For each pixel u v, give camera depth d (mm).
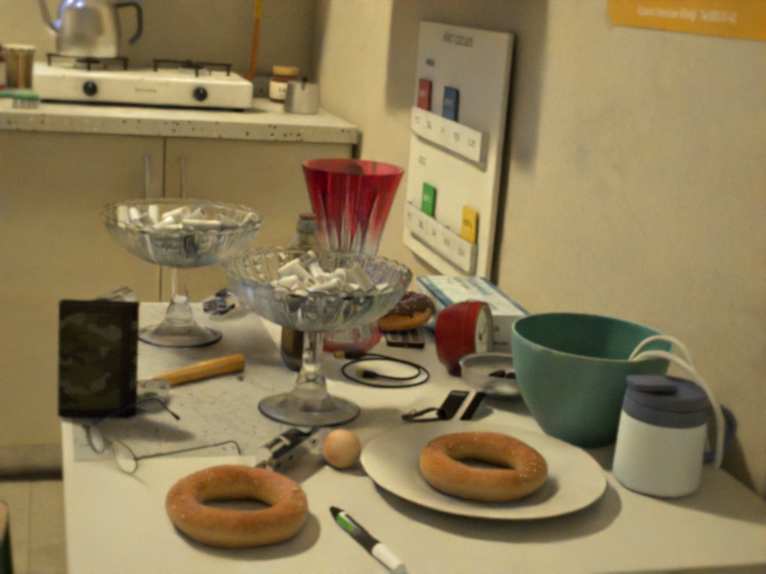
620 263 1580
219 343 1622
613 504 1199
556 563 1063
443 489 1174
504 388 1444
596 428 1312
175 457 1229
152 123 2721
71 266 2784
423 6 2408
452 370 1586
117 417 1321
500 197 1997
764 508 1218
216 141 2801
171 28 3290
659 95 1481
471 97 2065
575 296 1713
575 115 1716
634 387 1216
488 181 1984
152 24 3274
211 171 2816
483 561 1056
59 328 1286
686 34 1420
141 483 1162
